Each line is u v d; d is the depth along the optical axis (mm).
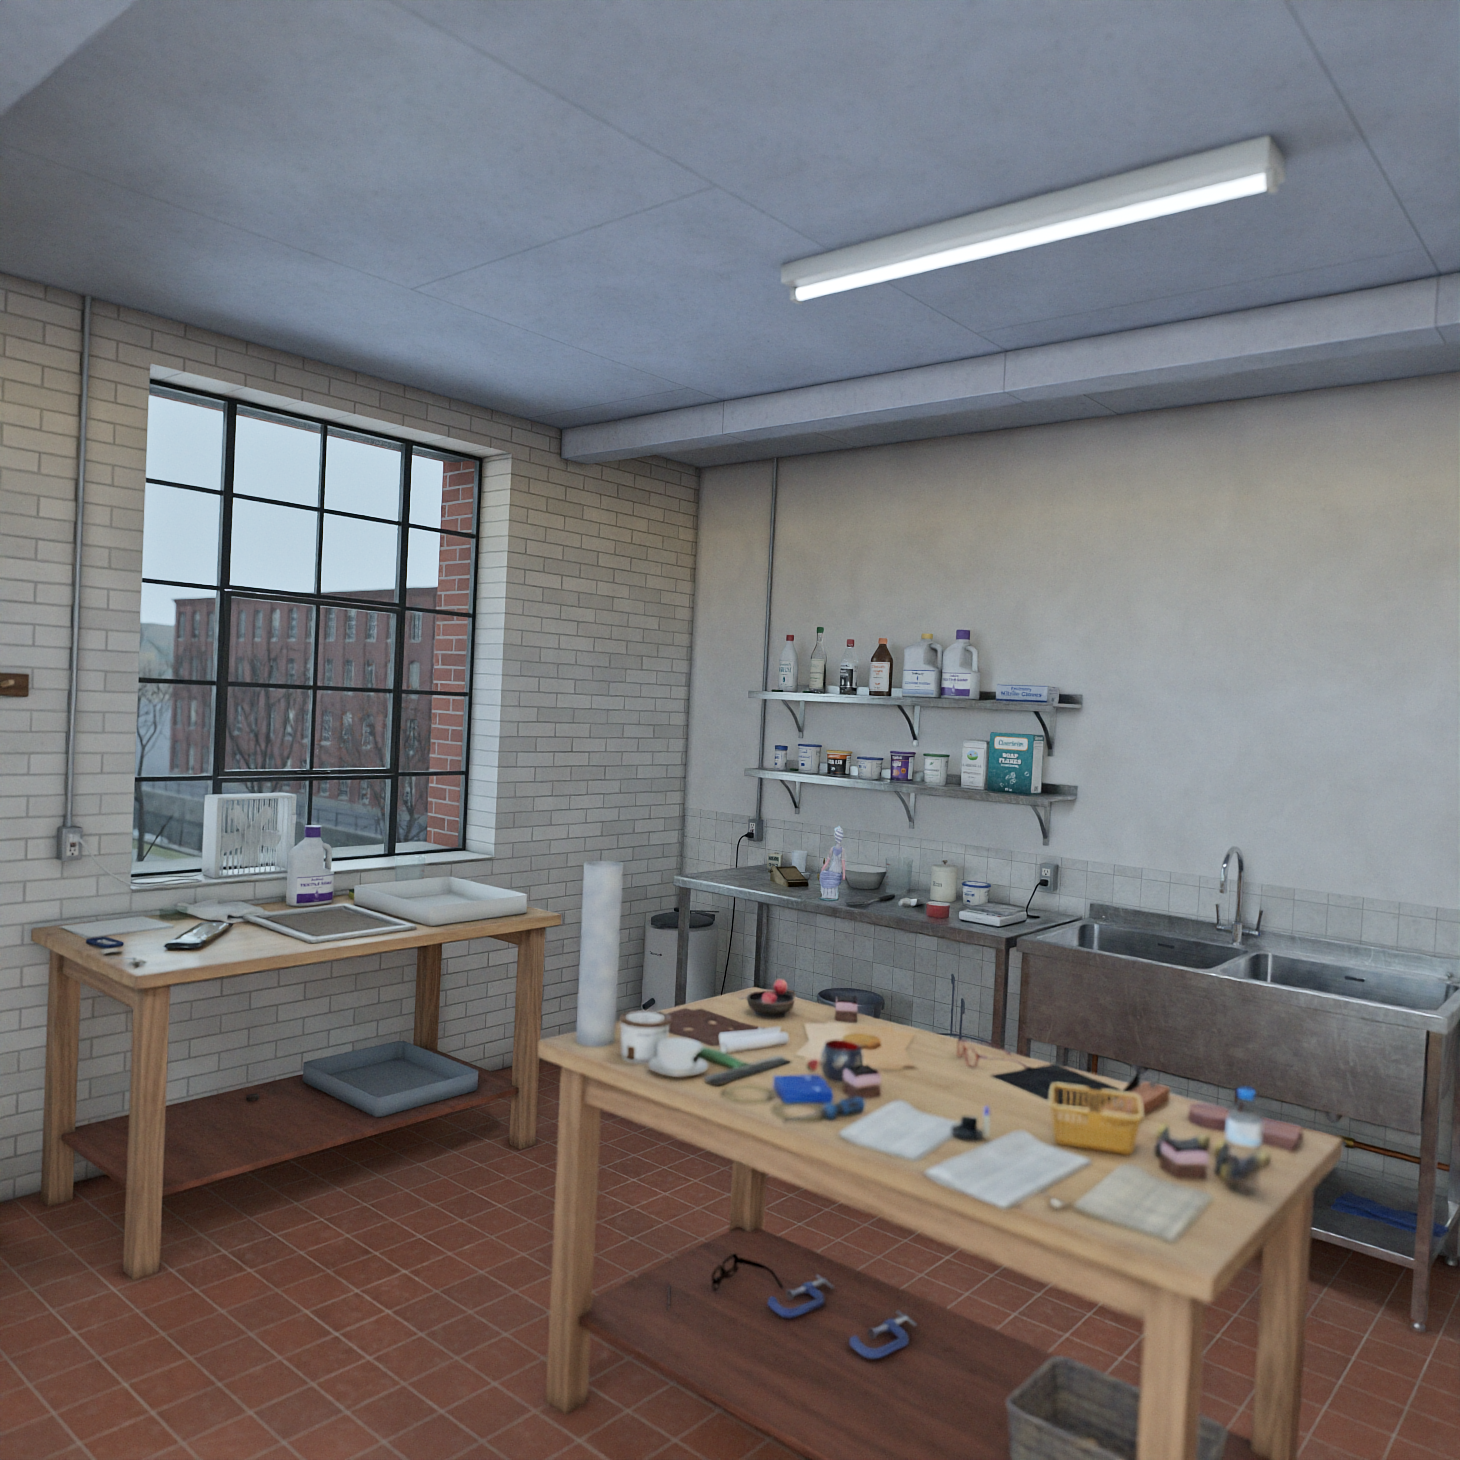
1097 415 4461
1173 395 4137
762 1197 3196
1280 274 2986
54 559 3601
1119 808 4411
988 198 2628
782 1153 2282
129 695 3793
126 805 3803
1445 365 3653
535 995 4205
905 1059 2659
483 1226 3574
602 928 2654
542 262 3154
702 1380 2453
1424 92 2107
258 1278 3199
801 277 3039
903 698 4740
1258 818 4083
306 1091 4061
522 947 4201
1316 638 3970
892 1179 2052
